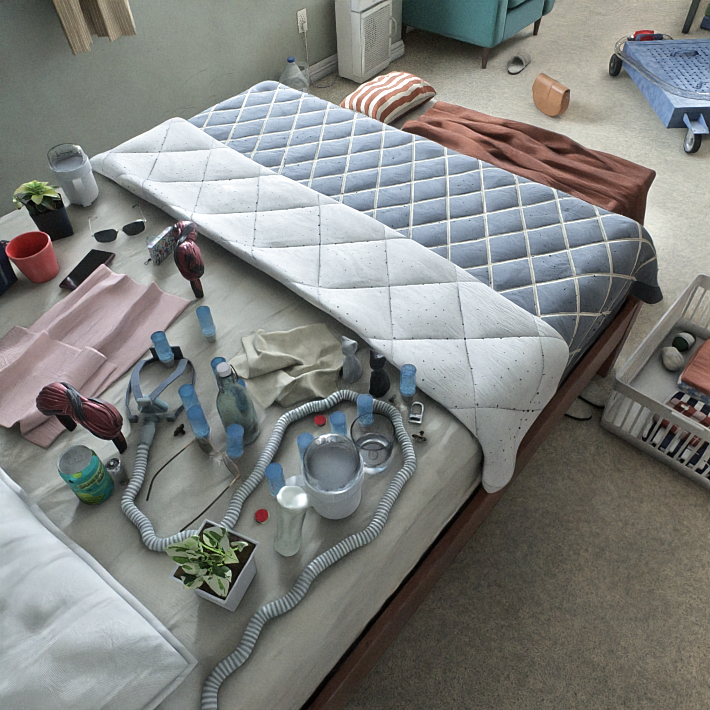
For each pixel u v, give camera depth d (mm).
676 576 1602
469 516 1343
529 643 1504
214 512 1080
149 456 1163
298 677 978
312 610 967
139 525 1045
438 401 1206
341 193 1712
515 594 1585
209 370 1305
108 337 1339
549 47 3866
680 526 1694
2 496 1005
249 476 1127
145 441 1155
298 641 944
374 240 1541
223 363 1037
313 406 1203
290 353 1327
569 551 1657
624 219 1587
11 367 1288
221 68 3102
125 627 857
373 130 1945
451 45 3937
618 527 1698
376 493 1095
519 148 2162
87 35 2385
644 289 1674
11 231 1667
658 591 1578
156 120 2957
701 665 1458
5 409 1245
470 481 1289
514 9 3545
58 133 2617
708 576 1599
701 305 2273
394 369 1289
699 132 2880
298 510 946
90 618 851
